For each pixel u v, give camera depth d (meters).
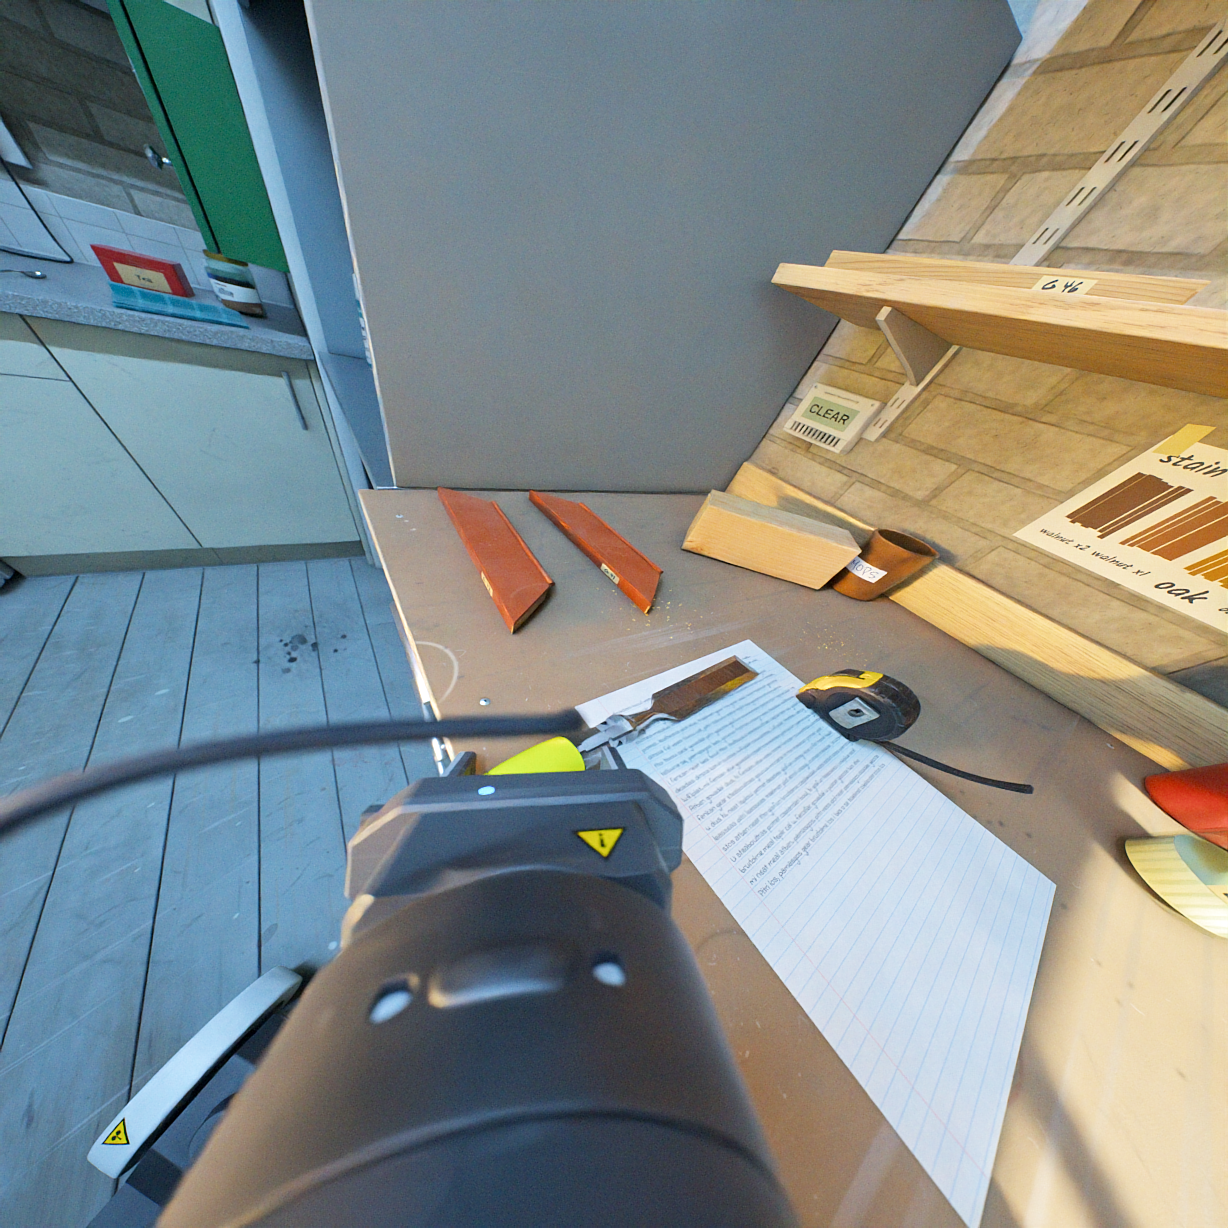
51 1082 0.516
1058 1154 0.158
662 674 0.322
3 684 0.872
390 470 0.497
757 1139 0.054
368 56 0.230
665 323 0.440
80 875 0.671
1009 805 0.303
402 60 0.236
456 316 0.352
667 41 0.273
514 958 0.062
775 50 0.300
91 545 1.047
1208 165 0.311
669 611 0.400
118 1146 0.417
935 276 0.328
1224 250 0.315
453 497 0.445
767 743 0.291
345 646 1.178
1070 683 0.436
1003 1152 0.155
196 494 1.054
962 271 0.315
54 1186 0.465
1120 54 0.329
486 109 0.264
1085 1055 0.187
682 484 0.696
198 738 0.883
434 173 0.278
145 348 0.796
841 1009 0.177
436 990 0.058
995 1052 0.178
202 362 0.849
